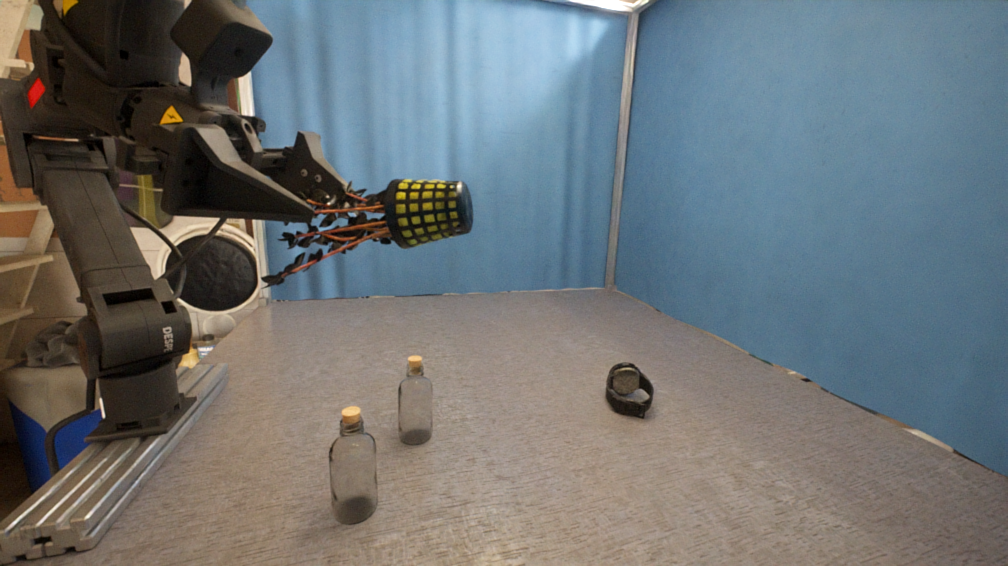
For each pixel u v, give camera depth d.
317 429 0.489
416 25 0.960
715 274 0.856
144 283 0.419
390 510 0.372
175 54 0.300
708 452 0.472
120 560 0.314
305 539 0.339
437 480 0.412
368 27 0.933
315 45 0.917
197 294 1.722
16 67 1.243
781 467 0.450
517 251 1.152
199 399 0.502
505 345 0.769
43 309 1.722
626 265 1.179
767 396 0.609
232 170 0.259
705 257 0.877
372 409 0.536
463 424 0.510
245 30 0.278
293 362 0.665
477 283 1.138
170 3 0.279
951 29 0.487
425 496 0.390
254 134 0.310
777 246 0.712
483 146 1.058
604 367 0.689
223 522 0.352
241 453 0.441
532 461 0.445
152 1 0.270
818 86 0.636
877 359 0.572
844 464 0.459
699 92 0.886
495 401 0.567
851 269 0.603
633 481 0.420
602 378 0.648
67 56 0.275
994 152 0.459
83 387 1.412
